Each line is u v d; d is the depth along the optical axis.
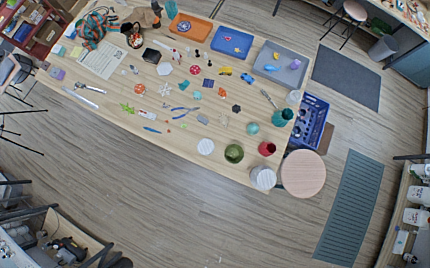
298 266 1.431
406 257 1.169
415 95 1.860
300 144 1.253
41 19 1.538
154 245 1.488
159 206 1.578
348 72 1.909
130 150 1.700
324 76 1.891
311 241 1.489
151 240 1.499
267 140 0.830
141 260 1.449
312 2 1.940
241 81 0.900
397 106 1.818
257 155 0.814
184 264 1.448
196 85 0.895
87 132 1.740
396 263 1.213
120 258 1.425
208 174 1.651
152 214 1.559
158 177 1.642
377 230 1.482
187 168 1.663
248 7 2.124
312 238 1.496
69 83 0.903
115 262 1.354
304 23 2.075
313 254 1.454
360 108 1.808
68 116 1.782
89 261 1.094
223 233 1.522
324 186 1.615
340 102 1.823
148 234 1.513
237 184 1.629
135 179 1.635
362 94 1.844
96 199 1.580
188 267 1.441
